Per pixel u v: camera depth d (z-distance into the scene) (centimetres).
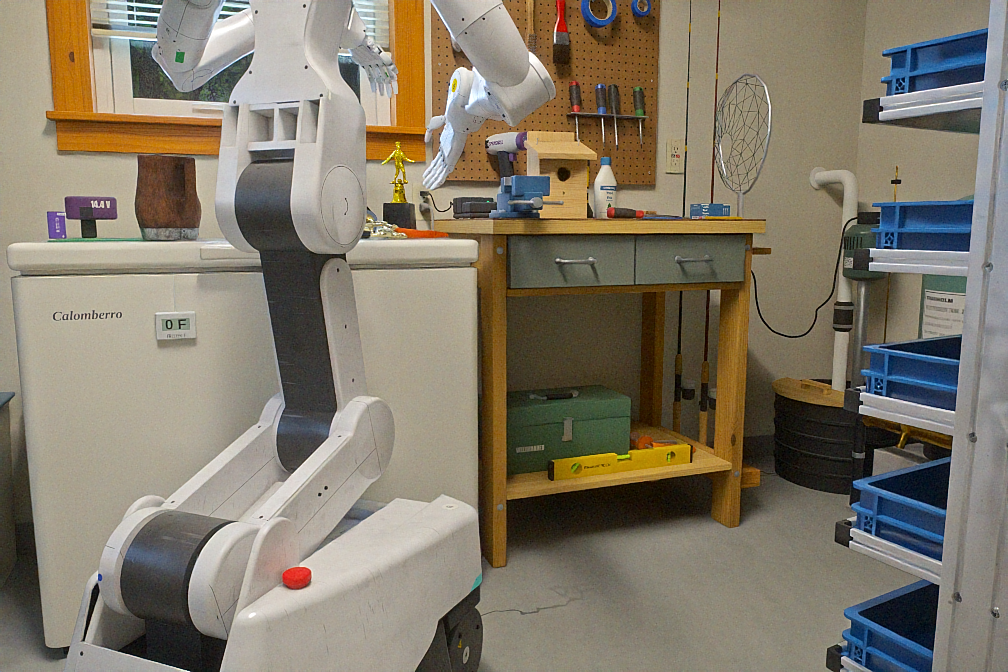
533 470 210.5
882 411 94.7
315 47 120.6
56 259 143.2
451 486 178.8
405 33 221.2
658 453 214.6
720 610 174.6
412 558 119.9
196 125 203.6
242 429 160.0
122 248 147.1
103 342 148.4
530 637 163.2
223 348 156.5
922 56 89.1
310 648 103.4
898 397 94.8
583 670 151.1
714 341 277.1
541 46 235.9
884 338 258.8
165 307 151.5
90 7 198.6
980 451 80.6
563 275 189.6
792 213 281.9
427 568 122.9
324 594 106.0
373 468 135.1
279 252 124.6
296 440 131.8
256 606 100.7
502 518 194.9
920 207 90.6
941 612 85.6
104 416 150.2
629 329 263.6
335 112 118.6
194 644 104.2
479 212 207.9
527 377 252.1
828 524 224.9
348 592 108.6
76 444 149.1
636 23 246.3
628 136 250.8
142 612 103.7
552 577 191.1
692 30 256.7
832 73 279.8
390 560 116.1
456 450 178.1
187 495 116.4
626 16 244.7
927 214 89.9
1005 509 79.4
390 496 173.8
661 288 202.5
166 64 151.5
